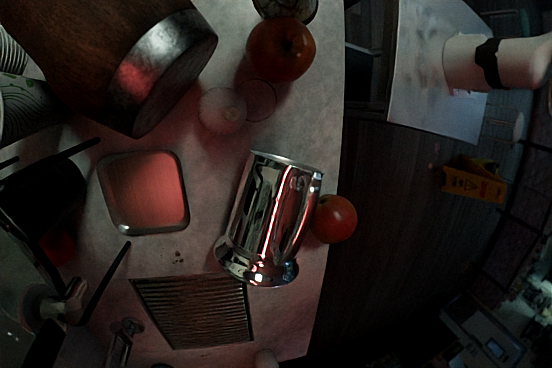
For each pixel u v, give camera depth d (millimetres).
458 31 344
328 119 262
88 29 72
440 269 2513
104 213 236
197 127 229
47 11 60
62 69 80
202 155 243
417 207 1752
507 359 1824
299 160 274
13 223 80
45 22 62
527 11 1198
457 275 2944
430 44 350
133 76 96
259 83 226
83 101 99
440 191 1774
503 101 1614
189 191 255
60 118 172
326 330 2229
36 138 175
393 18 331
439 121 435
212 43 140
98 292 164
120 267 271
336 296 1950
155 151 225
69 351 228
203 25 115
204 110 189
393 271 2068
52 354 55
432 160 1581
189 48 107
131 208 242
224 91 187
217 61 206
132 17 82
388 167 1474
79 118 186
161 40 95
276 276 205
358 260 1799
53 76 83
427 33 338
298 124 255
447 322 3036
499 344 2173
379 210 1618
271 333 421
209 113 187
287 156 268
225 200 271
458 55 331
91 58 81
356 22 1018
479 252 2947
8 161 151
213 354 415
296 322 423
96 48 80
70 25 67
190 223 272
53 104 148
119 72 92
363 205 1550
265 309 378
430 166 1583
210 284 323
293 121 253
